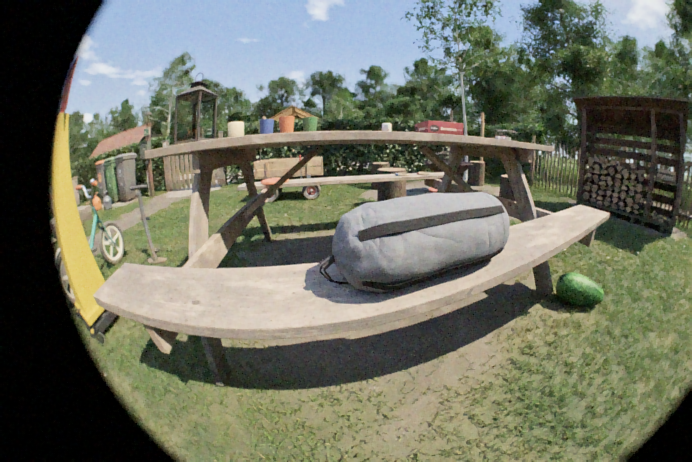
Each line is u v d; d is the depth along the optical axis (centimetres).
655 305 44.2
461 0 392.7
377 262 30.0
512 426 27.9
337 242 33.2
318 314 28.6
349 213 36.9
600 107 190.7
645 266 78.3
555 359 47.3
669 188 122.8
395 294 35.0
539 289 88.8
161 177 291.0
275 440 21.4
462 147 150.9
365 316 29.4
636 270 78.8
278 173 250.6
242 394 32.3
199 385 26.7
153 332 14.3
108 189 148.0
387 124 69.8
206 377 31.4
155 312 15.6
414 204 36.3
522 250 49.2
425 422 35.0
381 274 30.3
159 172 285.3
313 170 267.9
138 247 83.3
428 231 33.3
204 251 46.2
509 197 223.1
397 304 32.4
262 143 53.2
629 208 167.0
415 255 31.7
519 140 428.4
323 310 29.7
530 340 59.4
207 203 56.1
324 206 246.3
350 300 32.8
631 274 78.2
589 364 38.5
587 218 69.1
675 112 84.0
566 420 22.1
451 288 36.4
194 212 47.4
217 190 325.8
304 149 457.9
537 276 90.9
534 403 33.5
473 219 37.6
